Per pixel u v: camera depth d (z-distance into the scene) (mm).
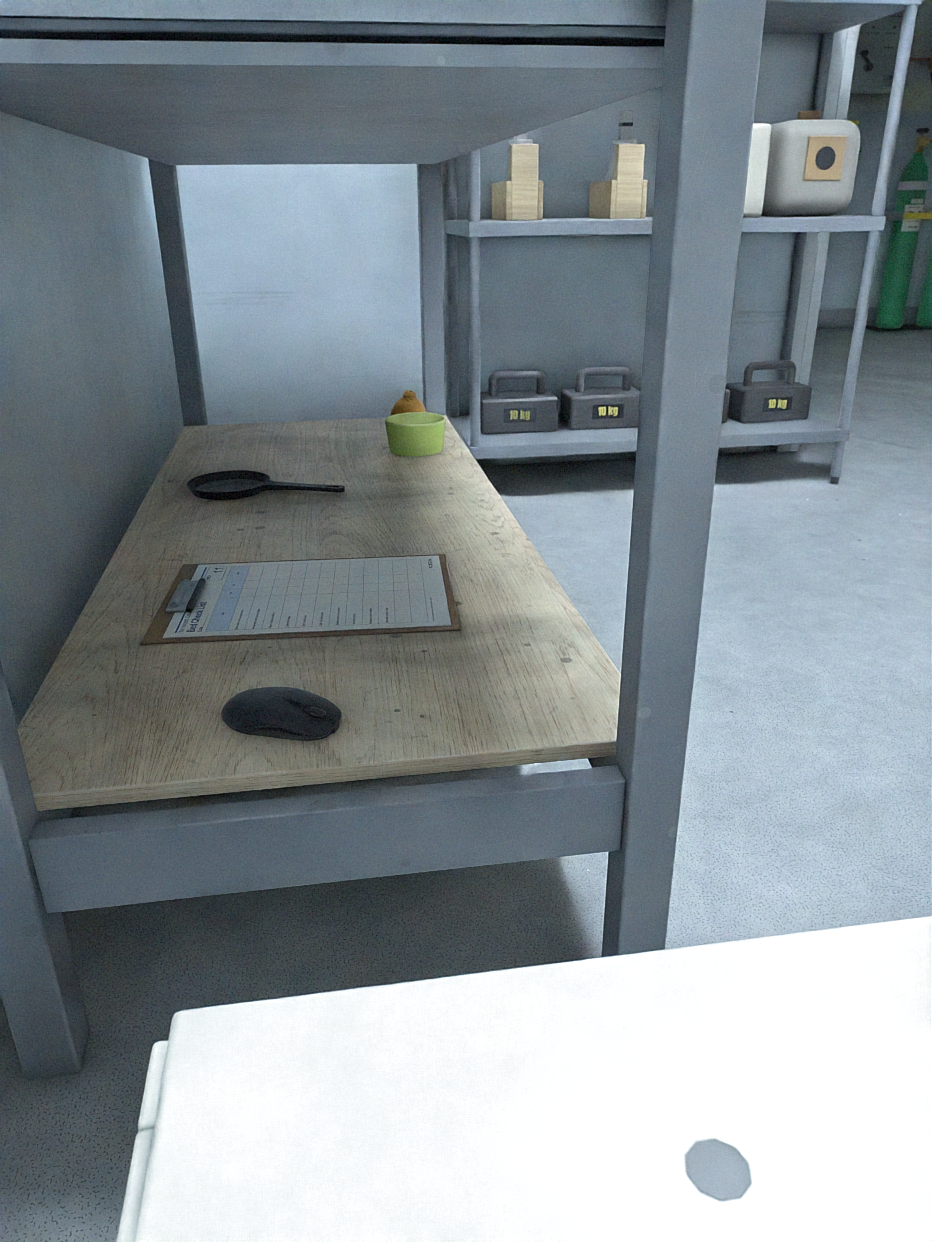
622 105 2206
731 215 557
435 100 708
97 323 1400
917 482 2315
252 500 1389
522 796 721
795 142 2038
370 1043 353
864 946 397
